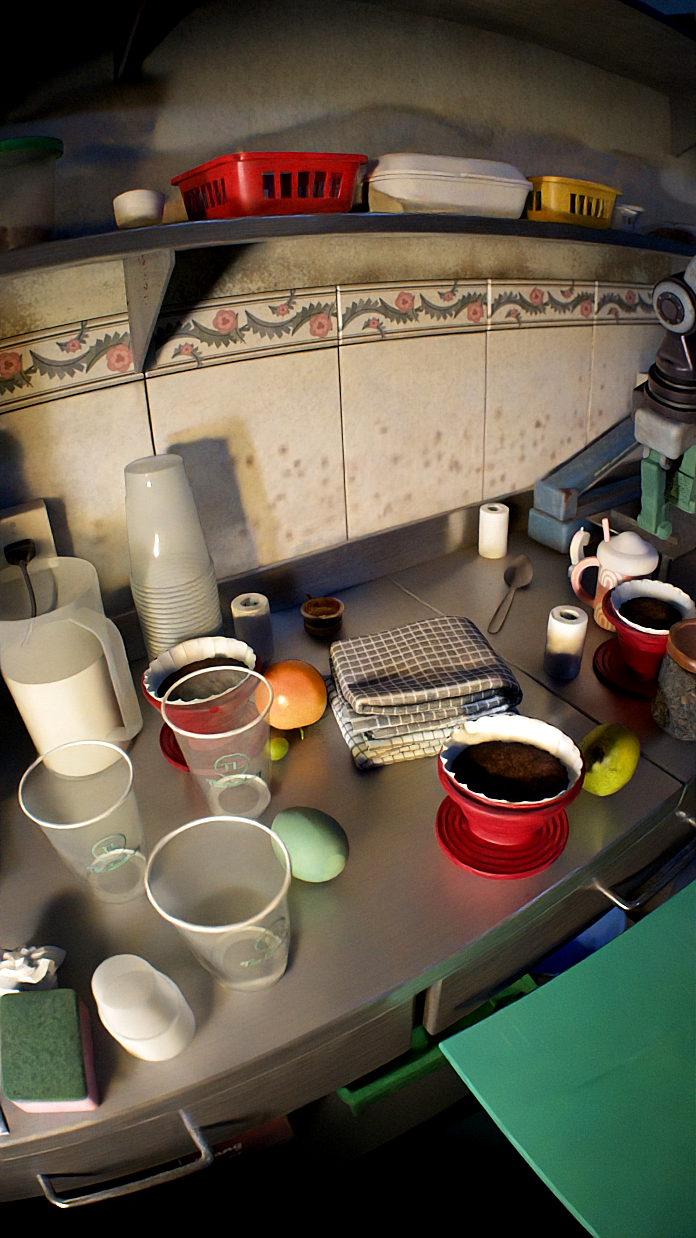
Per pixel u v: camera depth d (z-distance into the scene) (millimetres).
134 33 440
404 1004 458
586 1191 325
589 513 1025
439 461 972
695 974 493
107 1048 375
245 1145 695
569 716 694
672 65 709
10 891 495
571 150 854
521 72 747
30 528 651
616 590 750
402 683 652
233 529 834
